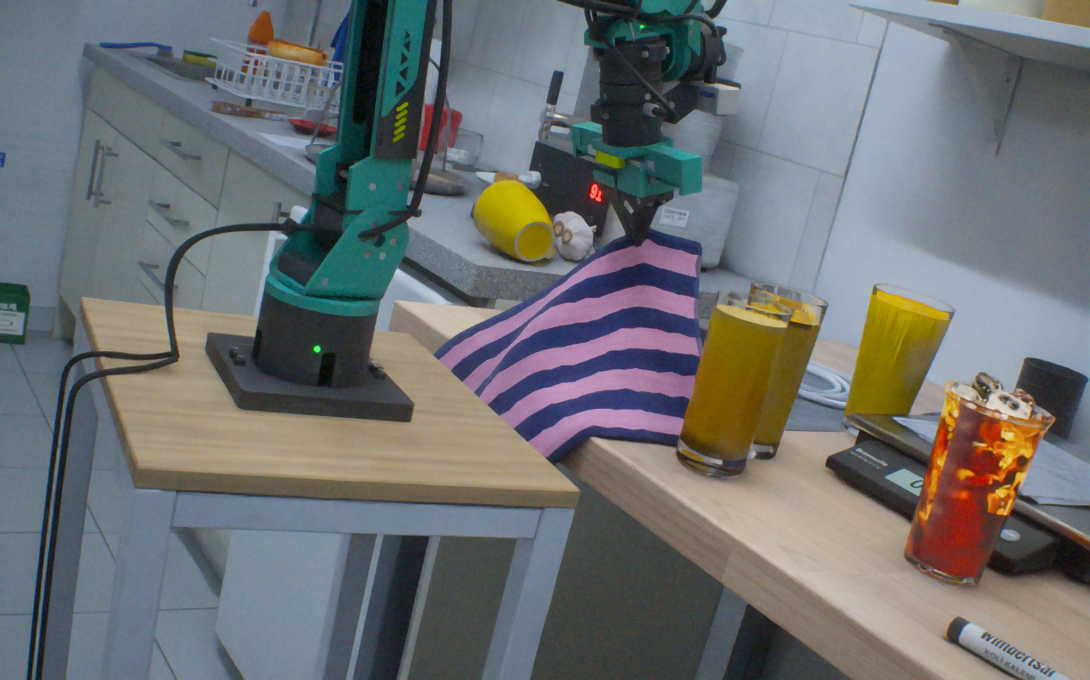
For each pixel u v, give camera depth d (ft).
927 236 5.478
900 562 2.987
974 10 4.466
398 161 3.083
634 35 3.464
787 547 2.908
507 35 8.536
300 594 6.052
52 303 11.975
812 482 3.473
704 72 3.684
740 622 6.286
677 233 5.986
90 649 6.750
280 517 2.641
